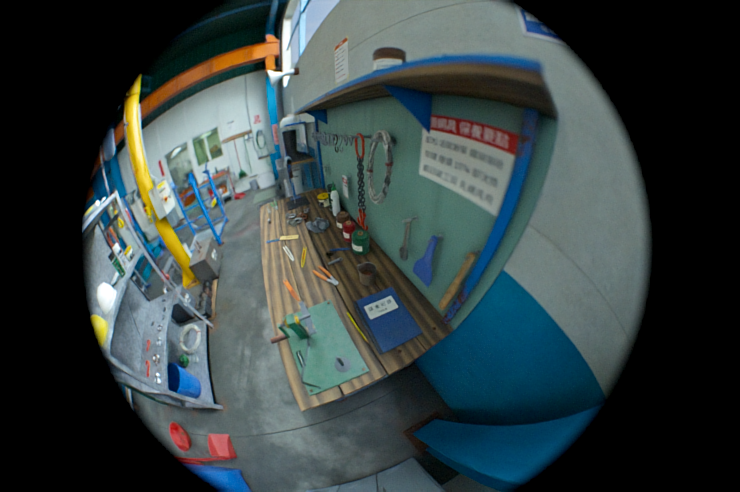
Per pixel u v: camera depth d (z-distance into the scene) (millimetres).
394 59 277
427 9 140
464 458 207
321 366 544
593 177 107
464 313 563
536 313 307
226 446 403
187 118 1997
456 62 129
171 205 1223
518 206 294
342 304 764
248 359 1155
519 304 361
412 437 713
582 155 114
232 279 1855
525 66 58
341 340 628
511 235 333
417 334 632
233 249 2298
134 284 549
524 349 344
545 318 278
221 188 3660
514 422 318
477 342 550
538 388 259
